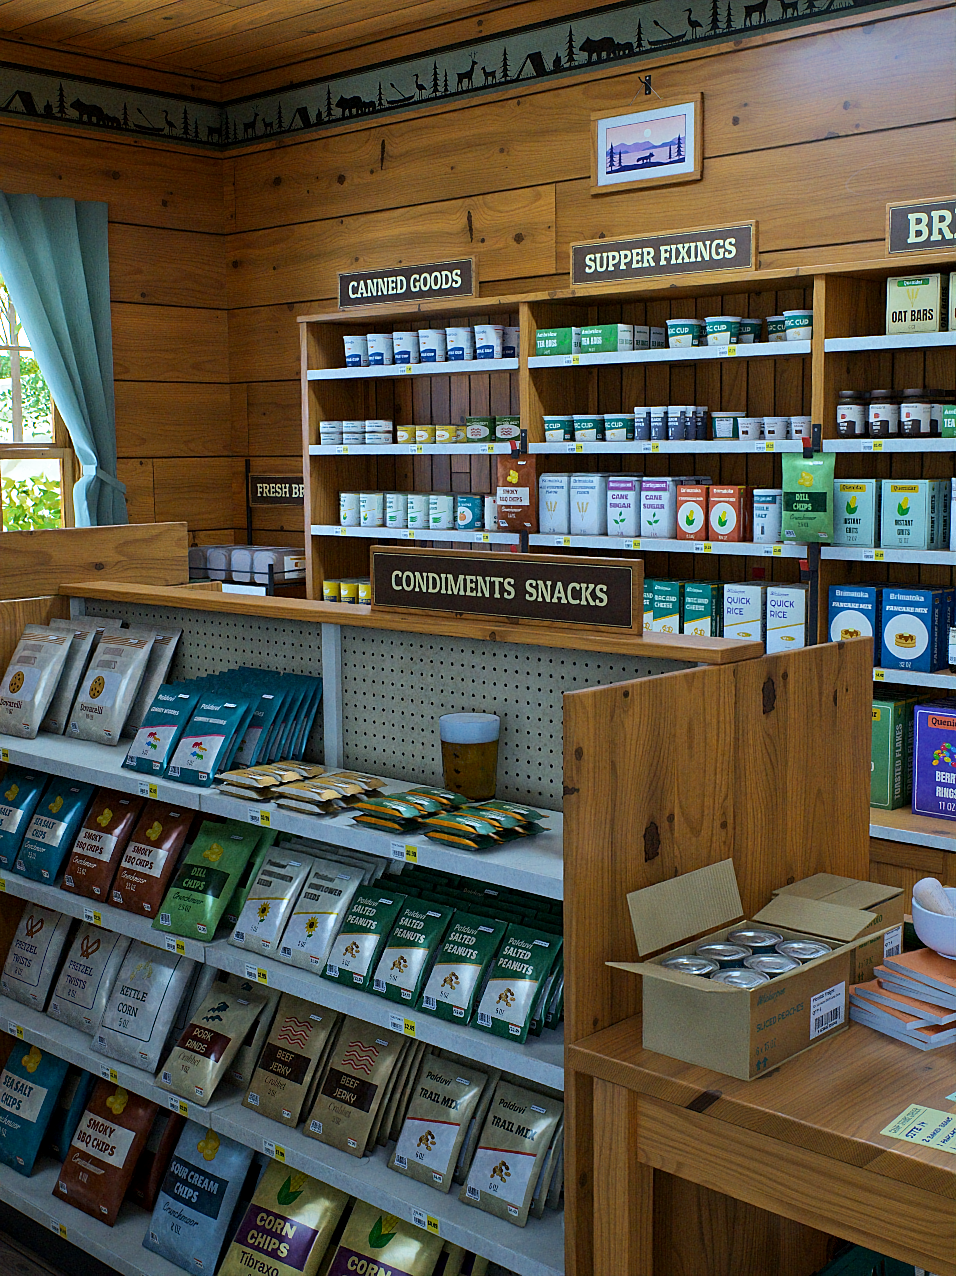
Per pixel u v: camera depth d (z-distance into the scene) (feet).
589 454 15.839
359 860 9.069
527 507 15.022
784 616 13.430
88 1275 10.253
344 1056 8.991
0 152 17.192
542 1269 7.515
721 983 6.544
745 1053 6.494
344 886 8.812
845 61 13.516
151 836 9.876
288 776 8.931
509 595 8.711
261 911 9.084
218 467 19.699
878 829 12.412
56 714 10.937
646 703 7.175
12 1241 10.855
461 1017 7.878
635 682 7.109
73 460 18.292
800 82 13.832
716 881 7.306
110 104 18.149
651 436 14.221
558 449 14.895
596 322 15.612
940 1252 5.917
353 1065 8.917
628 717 7.083
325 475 17.574
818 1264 8.776
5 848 10.866
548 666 8.520
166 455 19.109
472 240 16.673
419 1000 8.083
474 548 17.062
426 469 17.445
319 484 17.520
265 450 19.364
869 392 12.987
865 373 13.388
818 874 8.159
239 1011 9.627
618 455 15.588
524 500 15.019
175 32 17.206
